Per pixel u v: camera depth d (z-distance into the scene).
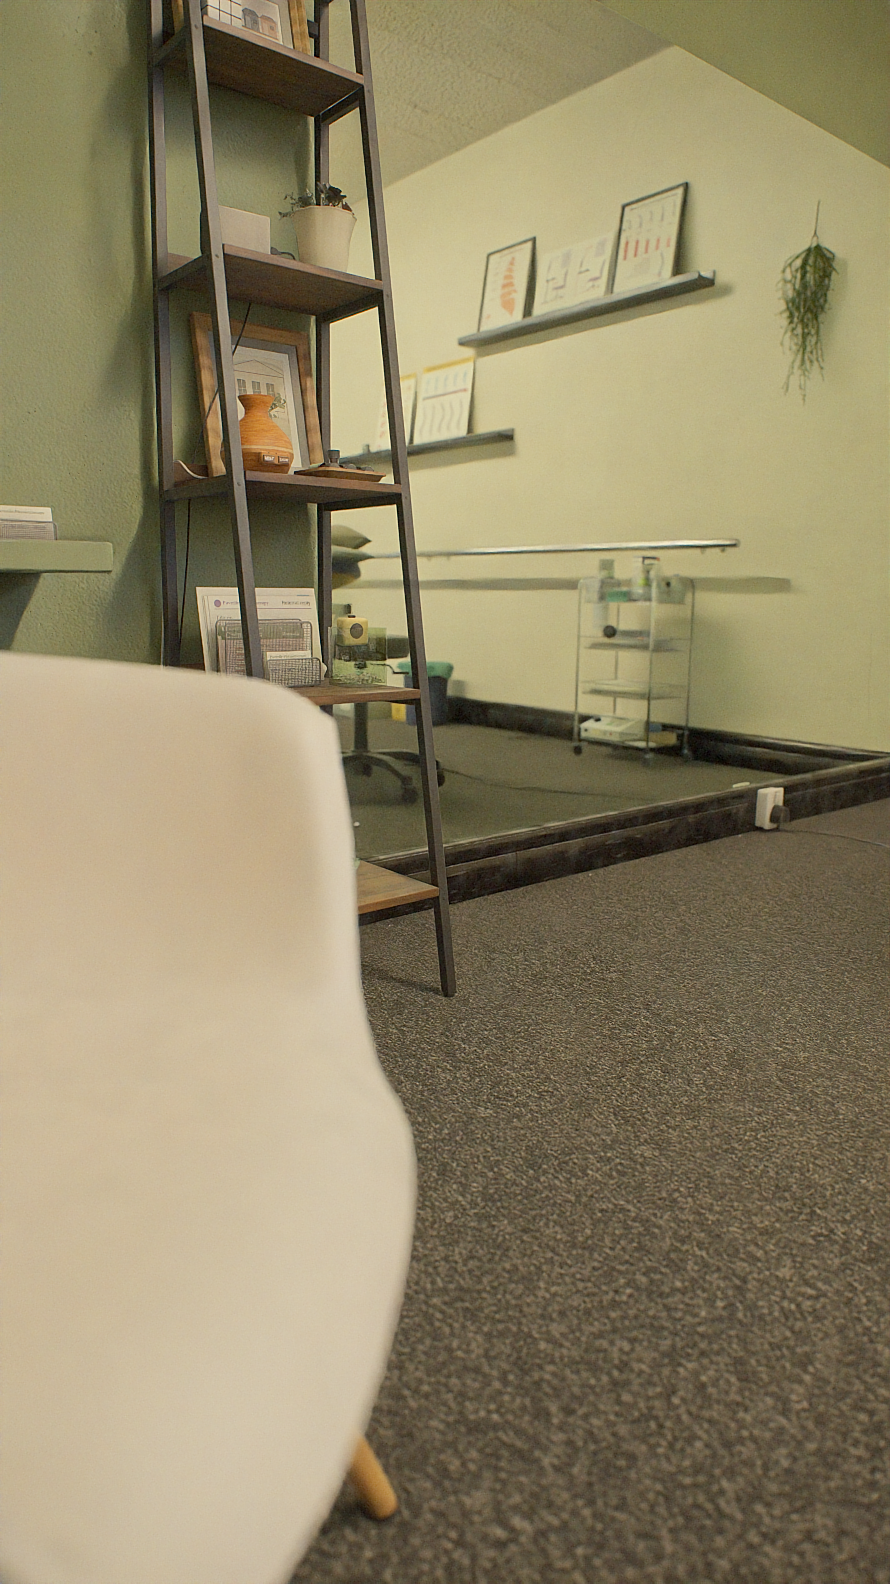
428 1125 1.304
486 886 2.295
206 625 1.650
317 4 1.700
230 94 1.675
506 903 2.253
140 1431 0.302
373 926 2.087
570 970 1.852
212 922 0.657
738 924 2.121
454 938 2.019
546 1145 1.258
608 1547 0.714
